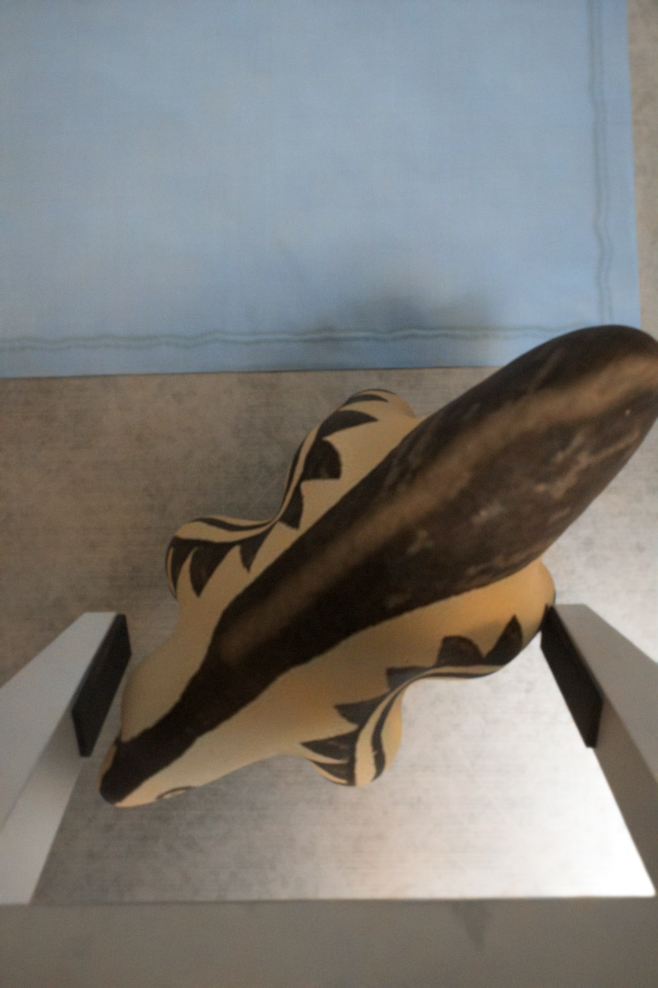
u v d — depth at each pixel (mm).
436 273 208
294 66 214
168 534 206
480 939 64
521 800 198
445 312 207
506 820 198
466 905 68
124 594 206
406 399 207
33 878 113
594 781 197
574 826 197
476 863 197
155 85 215
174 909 68
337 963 63
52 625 206
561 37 211
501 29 212
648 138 209
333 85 213
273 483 206
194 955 64
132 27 216
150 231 212
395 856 198
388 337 207
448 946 64
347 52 213
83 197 213
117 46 216
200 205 212
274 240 210
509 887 196
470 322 207
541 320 206
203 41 215
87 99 215
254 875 199
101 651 146
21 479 209
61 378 211
